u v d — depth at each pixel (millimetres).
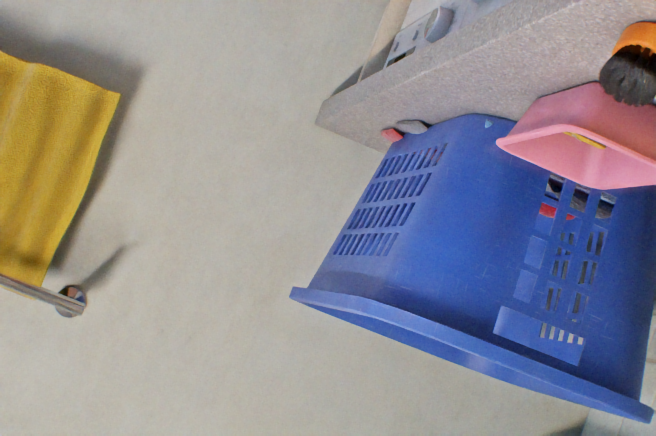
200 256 1959
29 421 1898
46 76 1831
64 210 1843
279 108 1989
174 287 1949
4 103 1831
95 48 1927
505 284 1400
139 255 1938
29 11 1906
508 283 1401
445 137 1536
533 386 1816
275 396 1981
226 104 1971
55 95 1837
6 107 1832
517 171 1428
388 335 1920
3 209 1816
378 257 1523
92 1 1927
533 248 1903
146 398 1937
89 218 1922
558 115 1191
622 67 968
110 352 1926
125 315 1932
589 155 1338
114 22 1934
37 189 1838
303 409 1991
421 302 1388
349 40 2015
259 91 1983
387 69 1594
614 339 1427
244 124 1977
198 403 1955
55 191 1835
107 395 1924
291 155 1992
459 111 1512
